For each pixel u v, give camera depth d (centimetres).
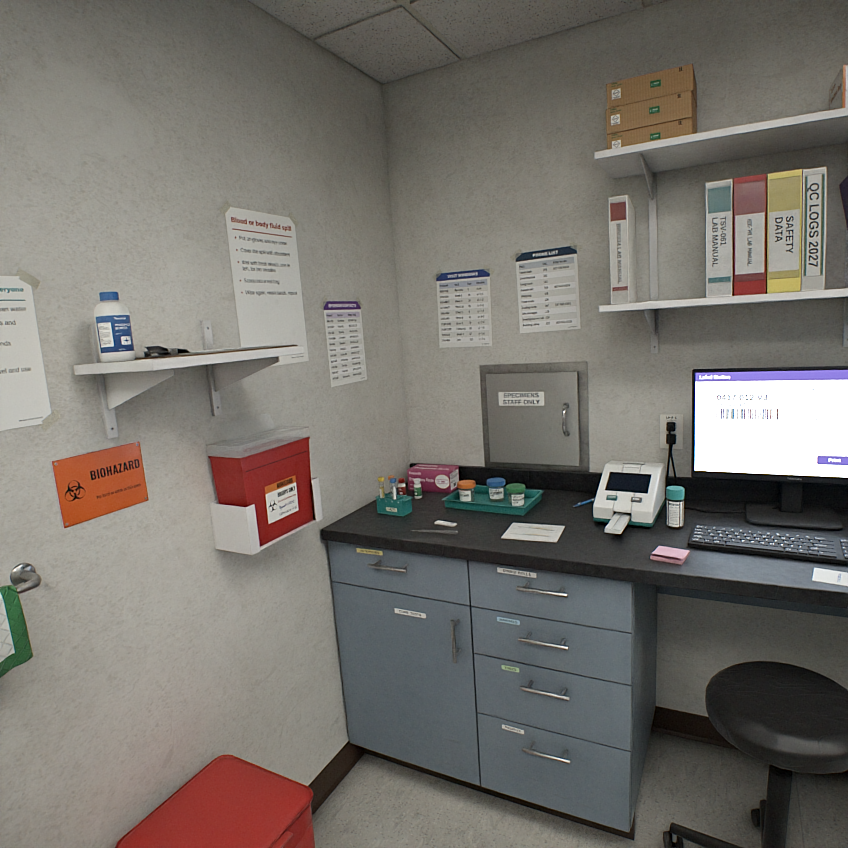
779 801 132.3
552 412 202.6
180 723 137.1
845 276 156.5
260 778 133.4
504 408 210.8
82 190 113.9
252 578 158.5
